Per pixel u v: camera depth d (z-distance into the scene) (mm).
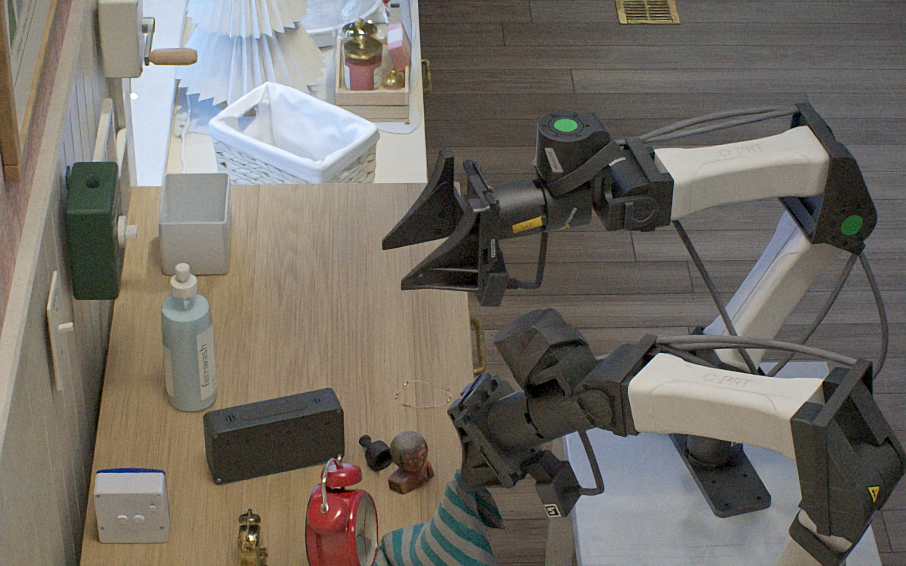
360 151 3341
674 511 2406
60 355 2336
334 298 2780
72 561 2483
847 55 5021
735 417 1916
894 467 1893
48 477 2310
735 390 1917
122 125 2950
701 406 1935
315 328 2729
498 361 4079
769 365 2619
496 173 4591
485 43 5031
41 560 2243
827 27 5126
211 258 2798
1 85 1998
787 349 1938
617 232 4424
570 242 4393
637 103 4828
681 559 2344
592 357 2053
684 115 4791
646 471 2460
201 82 3591
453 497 2218
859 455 1882
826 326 4180
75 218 2406
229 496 2473
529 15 5141
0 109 2014
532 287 2232
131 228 2486
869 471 1871
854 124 4776
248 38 3548
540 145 2132
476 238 2114
